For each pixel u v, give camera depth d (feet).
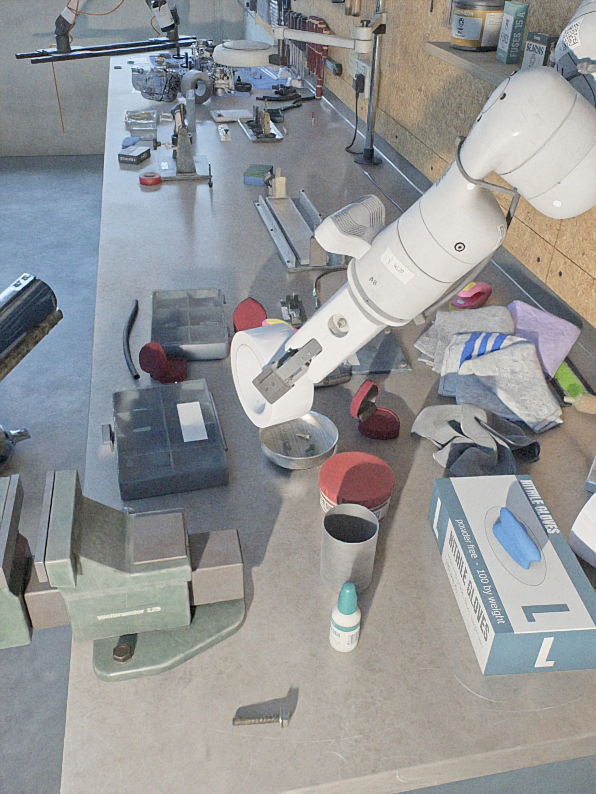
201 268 4.946
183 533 2.365
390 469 2.933
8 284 11.249
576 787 2.560
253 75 10.603
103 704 2.238
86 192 14.909
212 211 5.878
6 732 5.214
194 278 4.810
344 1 7.798
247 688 2.293
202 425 3.246
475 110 5.112
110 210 5.831
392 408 3.603
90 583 2.215
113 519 2.378
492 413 3.422
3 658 5.713
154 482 2.973
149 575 2.248
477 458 3.111
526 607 2.312
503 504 2.711
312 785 2.049
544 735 2.192
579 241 4.012
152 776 2.059
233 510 2.964
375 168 6.968
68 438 8.058
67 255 12.234
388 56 6.771
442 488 2.778
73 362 9.394
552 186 1.576
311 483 3.115
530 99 1.495
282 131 8.033
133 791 2.025
